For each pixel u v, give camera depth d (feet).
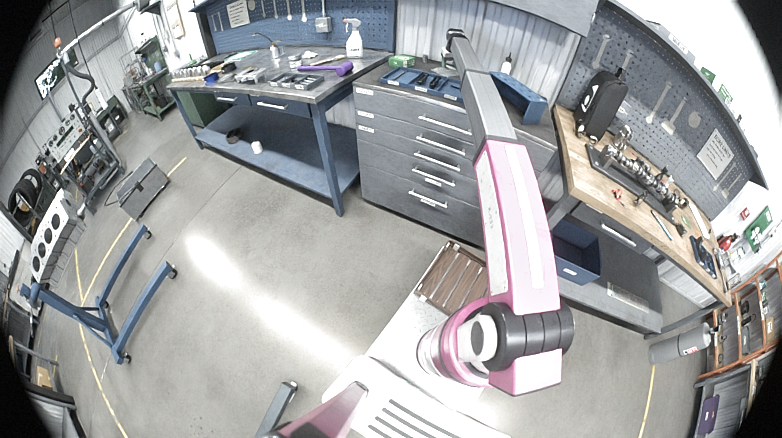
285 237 4.809
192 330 3.338
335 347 3.586
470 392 2.539
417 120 3.062
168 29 5.075
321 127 3.220
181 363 2.856
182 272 4.048
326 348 3.562
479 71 1.945
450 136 3.023
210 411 2.443
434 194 4.052
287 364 3.313
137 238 3.946
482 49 3.269
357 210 5.301
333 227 5.014
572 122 2.838
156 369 2.564
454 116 2.759
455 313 1.798
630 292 3.397
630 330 3.397
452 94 2.812
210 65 3.902
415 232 5.018
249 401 2.776
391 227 5.071
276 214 5.152
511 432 2.593
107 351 2.180
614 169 2.149
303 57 3.815
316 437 0.355
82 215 1.731
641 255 3.966
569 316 0.958
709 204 1.761
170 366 2.732
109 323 2.668
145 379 2.301
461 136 2.939
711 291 1.162
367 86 2.953
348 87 3.386
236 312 3.743
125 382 1.976
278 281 4.220
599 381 2.856
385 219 5.186
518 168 1.376
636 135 2.526
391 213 5.286
